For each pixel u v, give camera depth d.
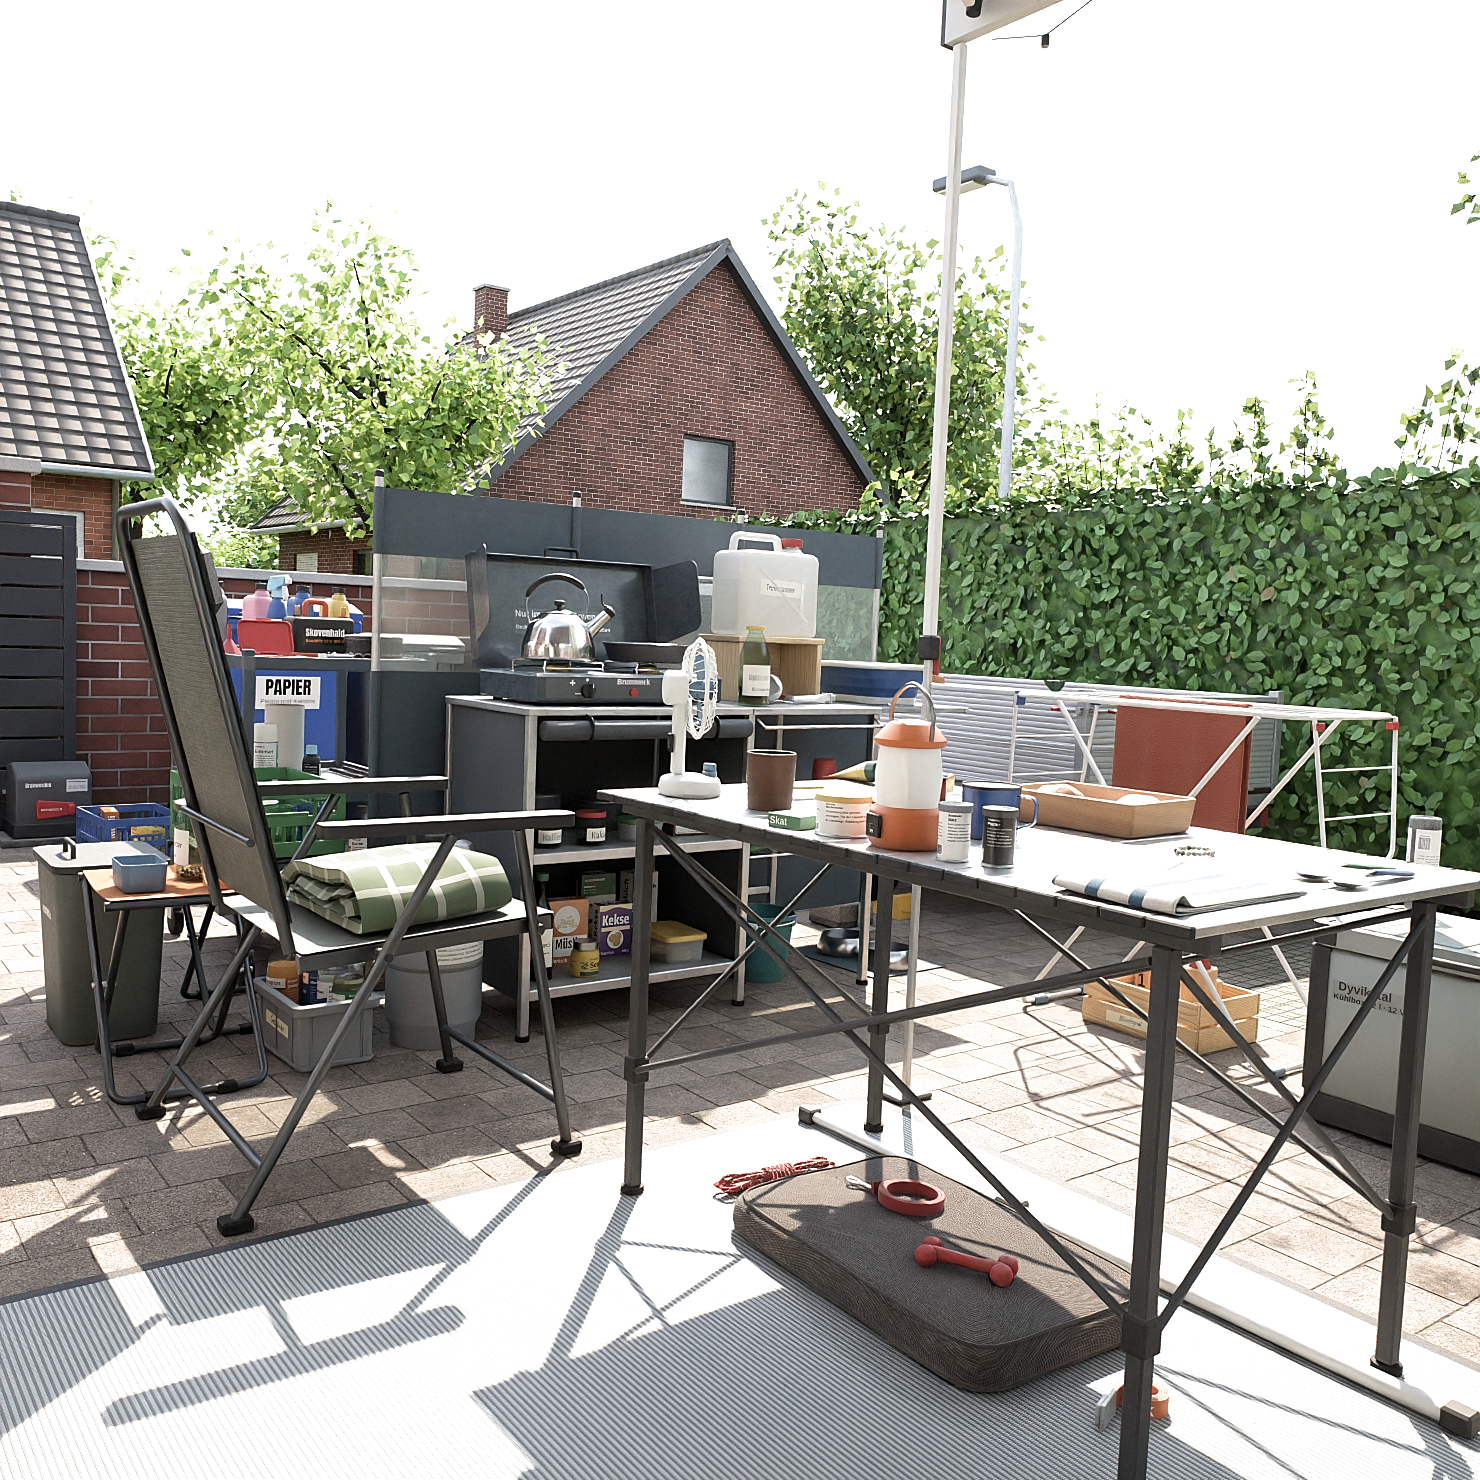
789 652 4.081
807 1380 1.804
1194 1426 1.733
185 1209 2.246
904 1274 1.974
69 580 5.804
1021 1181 2.499
